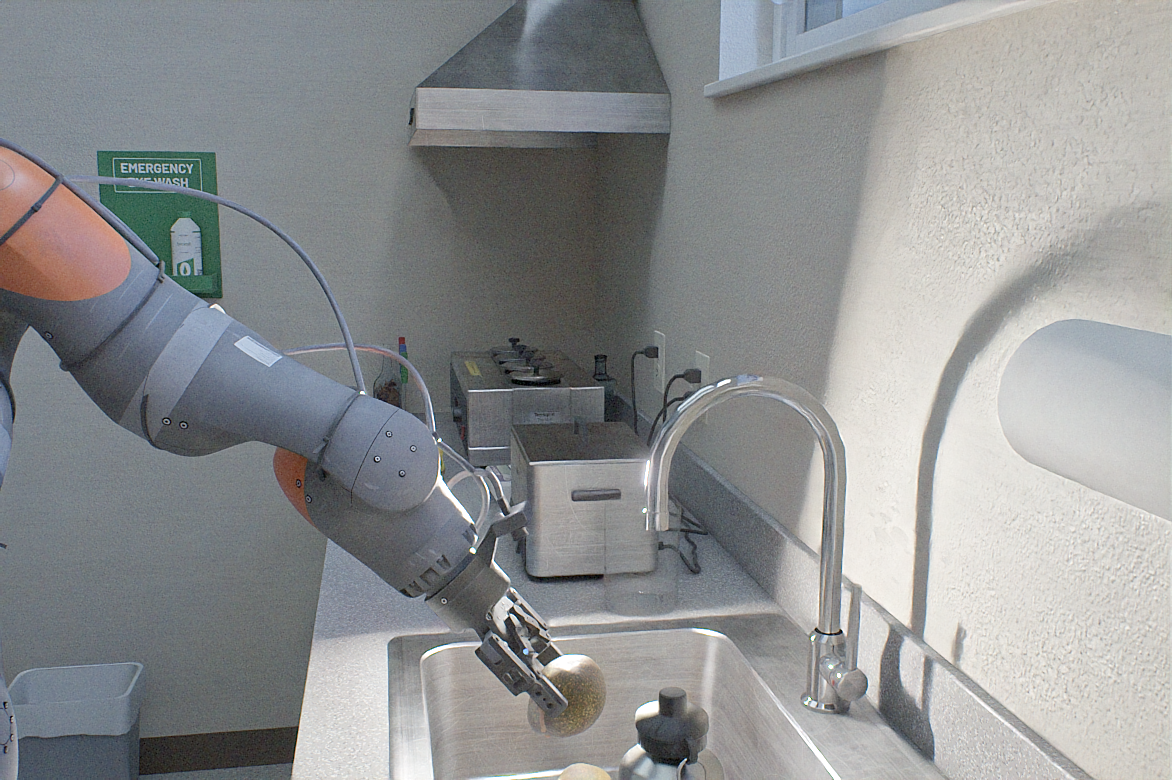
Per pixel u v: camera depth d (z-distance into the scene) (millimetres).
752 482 1672
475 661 1379
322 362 2778
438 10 2688
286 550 2840
